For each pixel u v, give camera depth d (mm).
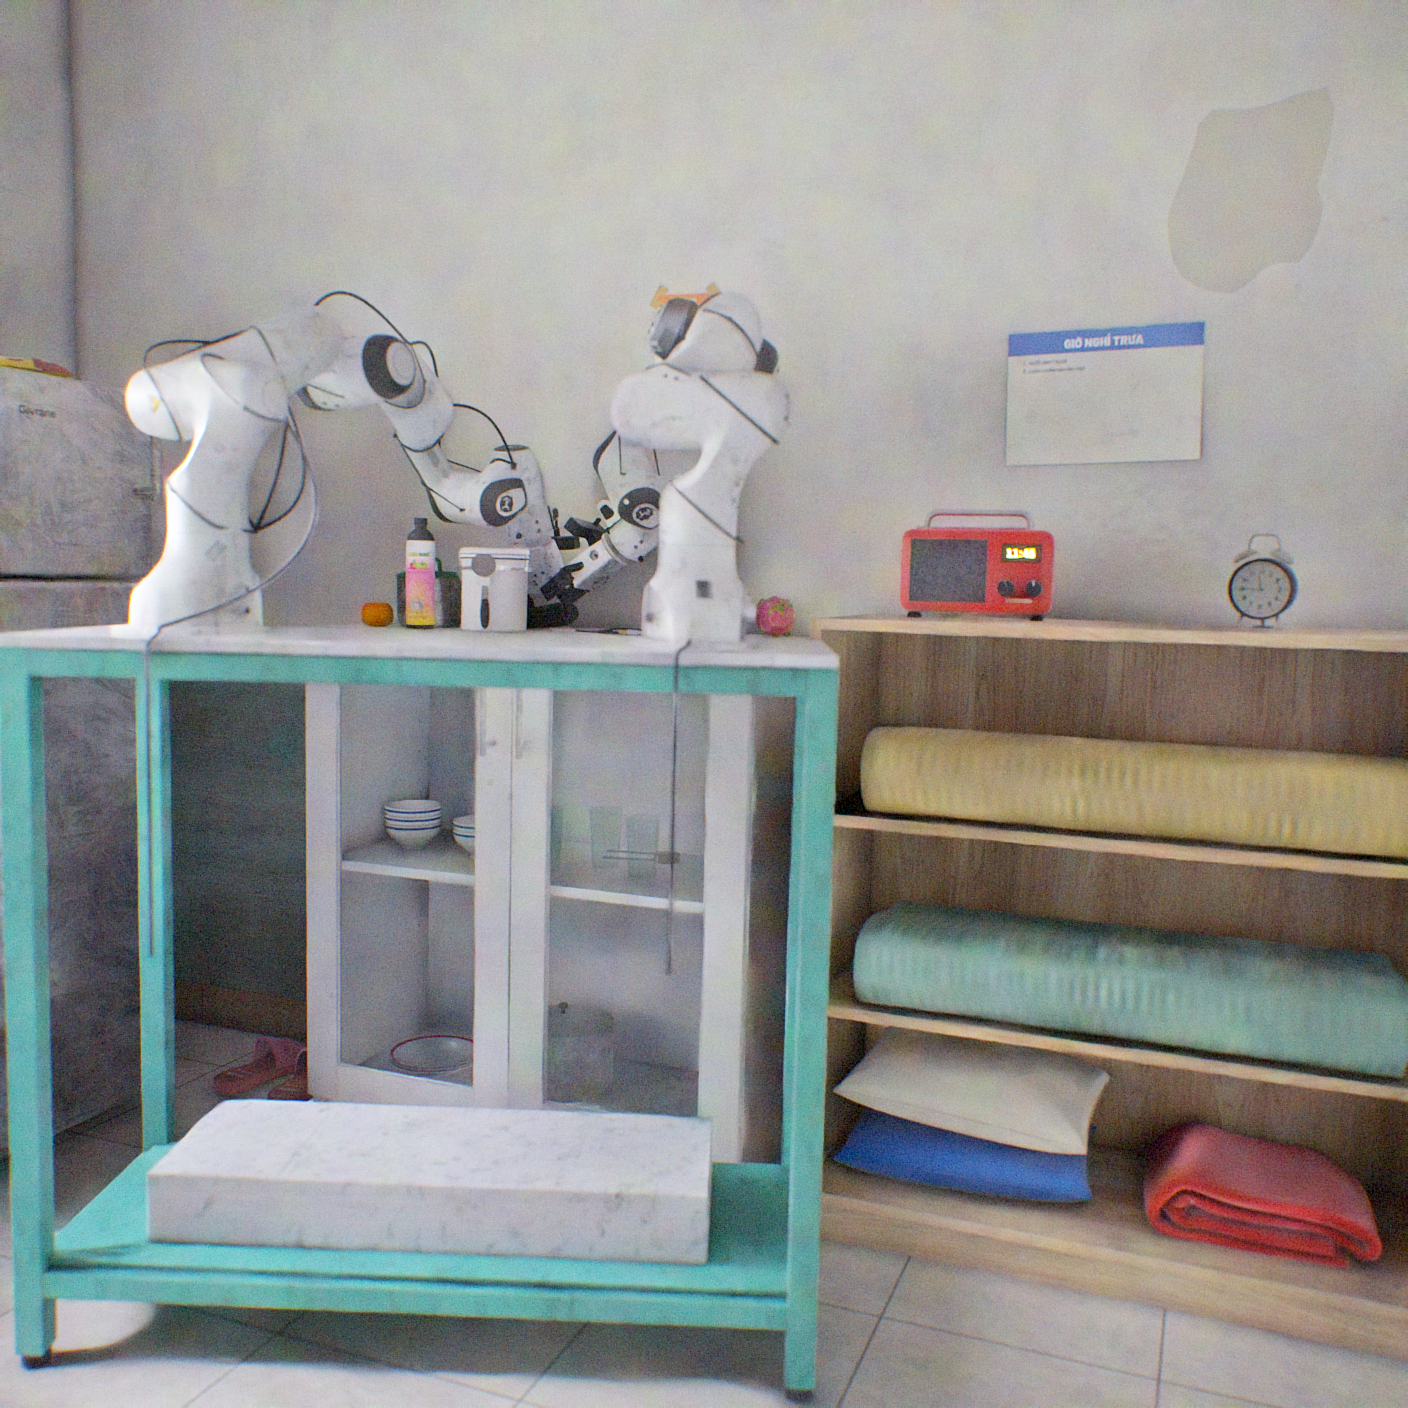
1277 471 2281
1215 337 2300
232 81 3003
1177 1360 1930
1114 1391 1851
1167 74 2294
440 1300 1811
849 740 2366
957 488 2482
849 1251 2221
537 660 1725
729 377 1848
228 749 3152
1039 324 2405
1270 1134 2349
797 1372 1800
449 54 2797
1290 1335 2000
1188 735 2347
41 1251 1826
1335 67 2201
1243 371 2287
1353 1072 1963
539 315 2768
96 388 2488
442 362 2861
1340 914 2279
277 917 3138
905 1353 1930
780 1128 2515
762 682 1717
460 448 2861
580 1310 1805
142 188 3118
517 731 2330
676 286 2653
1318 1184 2119
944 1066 2265
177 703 3197
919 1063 2284
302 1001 3129
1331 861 1915
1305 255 2239
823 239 2538
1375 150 2189
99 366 3206
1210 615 2338
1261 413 2282
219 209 3043
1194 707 2339
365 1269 1838
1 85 2995
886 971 2133
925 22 2437
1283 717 2288
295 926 3121
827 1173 2310
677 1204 1866
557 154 2725
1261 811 1911
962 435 2471
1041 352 2403
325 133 2924
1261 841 1950
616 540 2554
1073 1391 1849
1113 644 2381
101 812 2556
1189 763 1961
